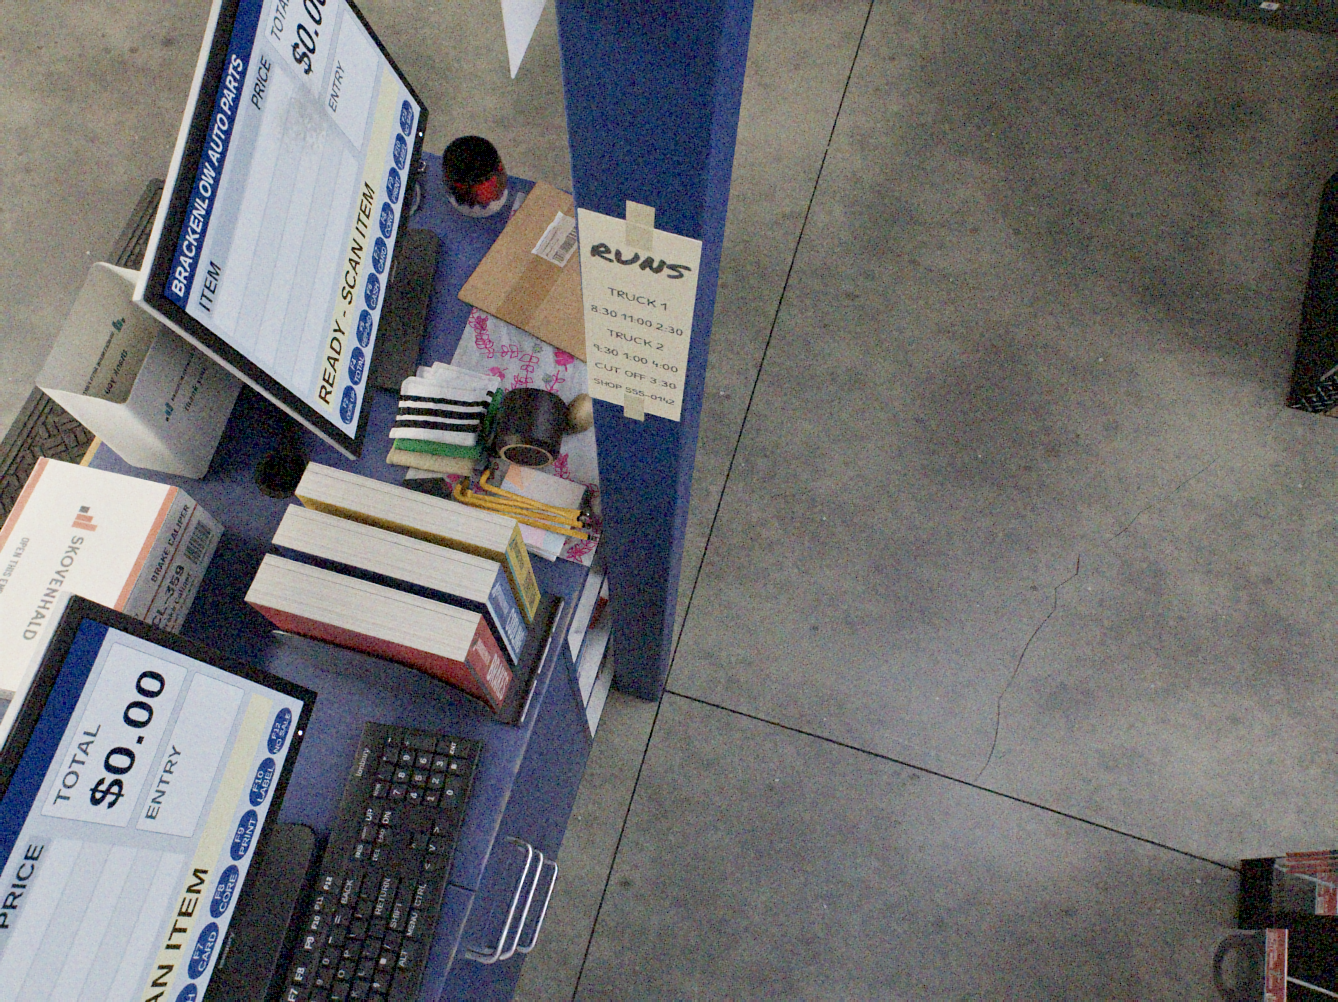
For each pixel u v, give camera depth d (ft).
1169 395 8.426
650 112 2.052
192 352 4.221
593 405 3.313
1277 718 7.574
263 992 3.801
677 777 7.348
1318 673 7.689
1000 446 8.259
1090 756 7.454
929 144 9.230
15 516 3.976
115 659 3.065
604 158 2.212
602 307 2.744
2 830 2.806
